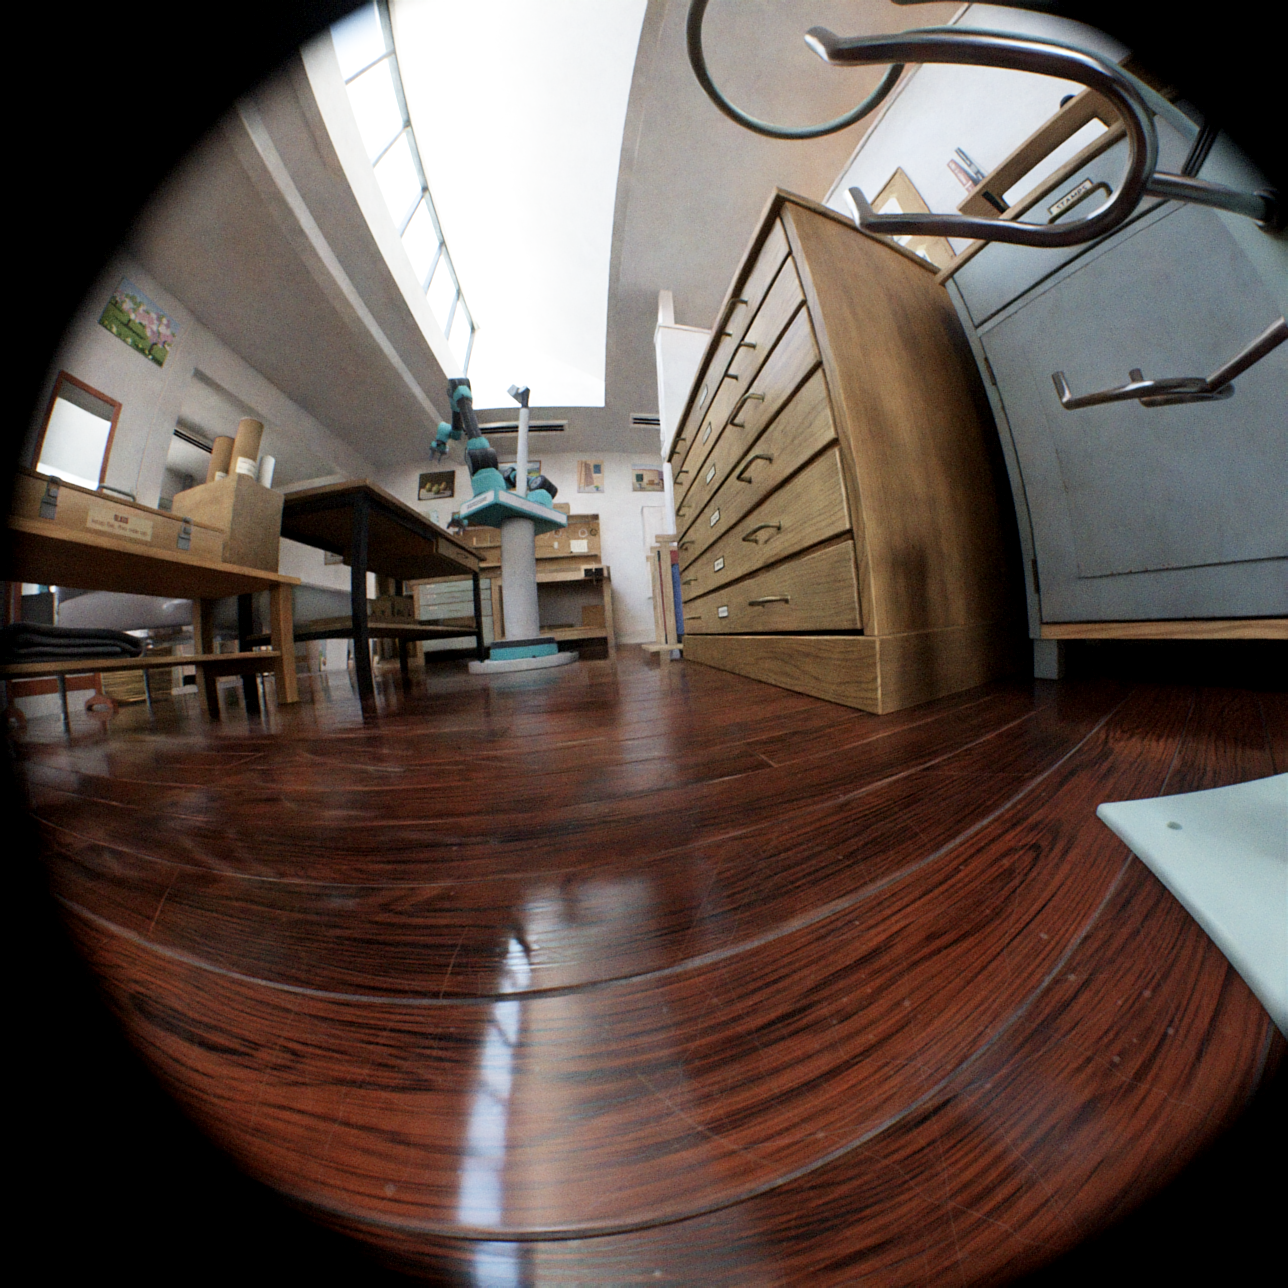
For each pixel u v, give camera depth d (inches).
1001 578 17.28
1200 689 7.43
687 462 40.56
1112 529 10.32
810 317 14.43
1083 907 2.73
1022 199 7.76
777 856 5.66
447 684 37.74
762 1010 2.74
